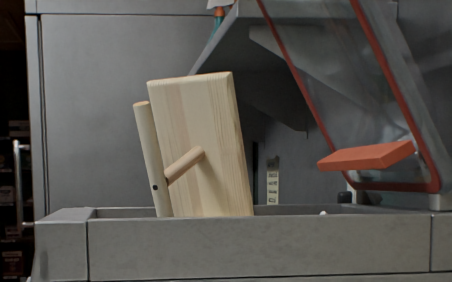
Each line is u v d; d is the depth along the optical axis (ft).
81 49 7.525
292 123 5.661
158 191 2.801
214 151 3.114
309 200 5.659
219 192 3.200
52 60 7.510
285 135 6.403
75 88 7.576
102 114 7.644
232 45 4.471
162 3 7.546
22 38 22.263
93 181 7.736
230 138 3.054
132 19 7.537
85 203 7.760
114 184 7.765
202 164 3.169
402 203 3.806
